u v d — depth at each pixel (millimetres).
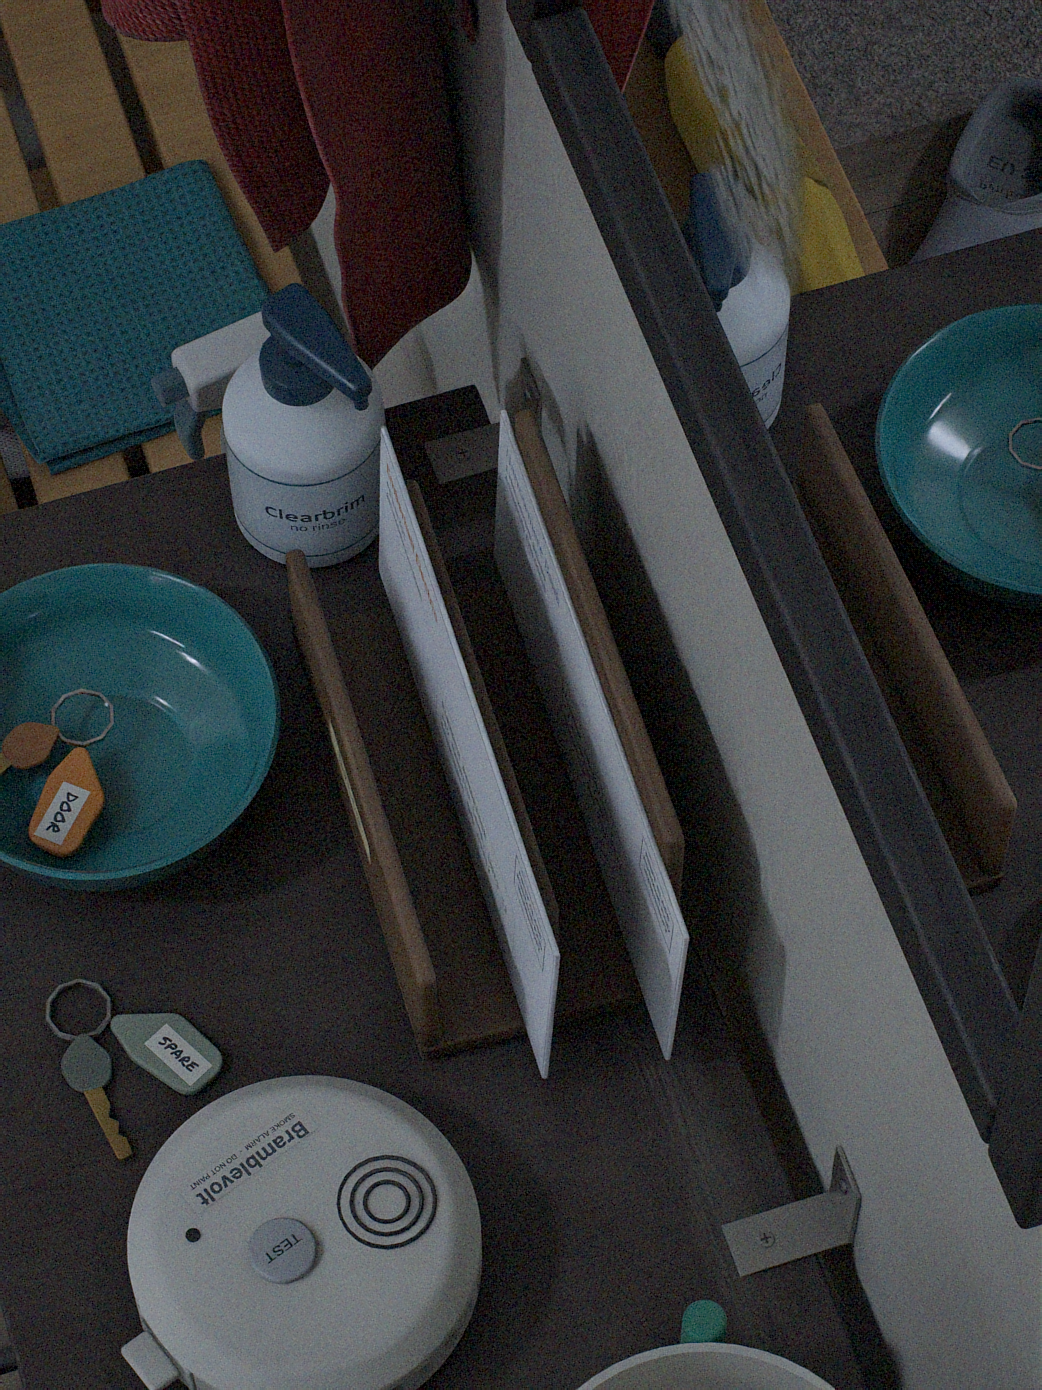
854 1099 1410
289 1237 1436
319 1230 1441
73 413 2066
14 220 2131
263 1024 1530
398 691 1593
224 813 1559
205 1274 1434
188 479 1657
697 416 1244
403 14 1525
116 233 2127
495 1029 1517
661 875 1434
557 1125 1508
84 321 2098
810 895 1385
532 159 1501
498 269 1638
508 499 1562
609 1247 1482
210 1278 1433
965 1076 1141
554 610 1520
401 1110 1472
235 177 1634
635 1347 1463
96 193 2155
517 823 1461
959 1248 1313
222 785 1569
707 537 1385
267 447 1567
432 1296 1430
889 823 1168
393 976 1540
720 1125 1507
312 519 1598
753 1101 1512
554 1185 1495
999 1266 1264
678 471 1401
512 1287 1475
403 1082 1517
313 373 1549
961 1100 1250
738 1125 1507
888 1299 1451
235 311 2100
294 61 1447
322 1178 1452
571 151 1317
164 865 1514
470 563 1635
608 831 1515
